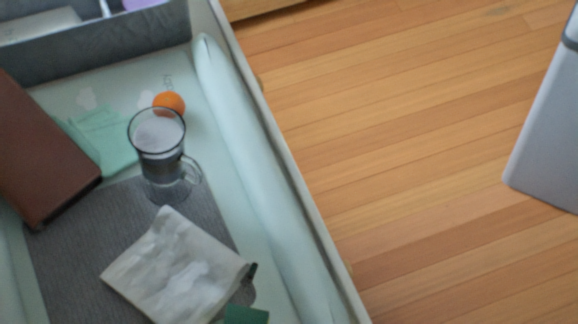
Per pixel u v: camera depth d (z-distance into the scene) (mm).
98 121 1253
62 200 1137
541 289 2128
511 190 2298
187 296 1077
